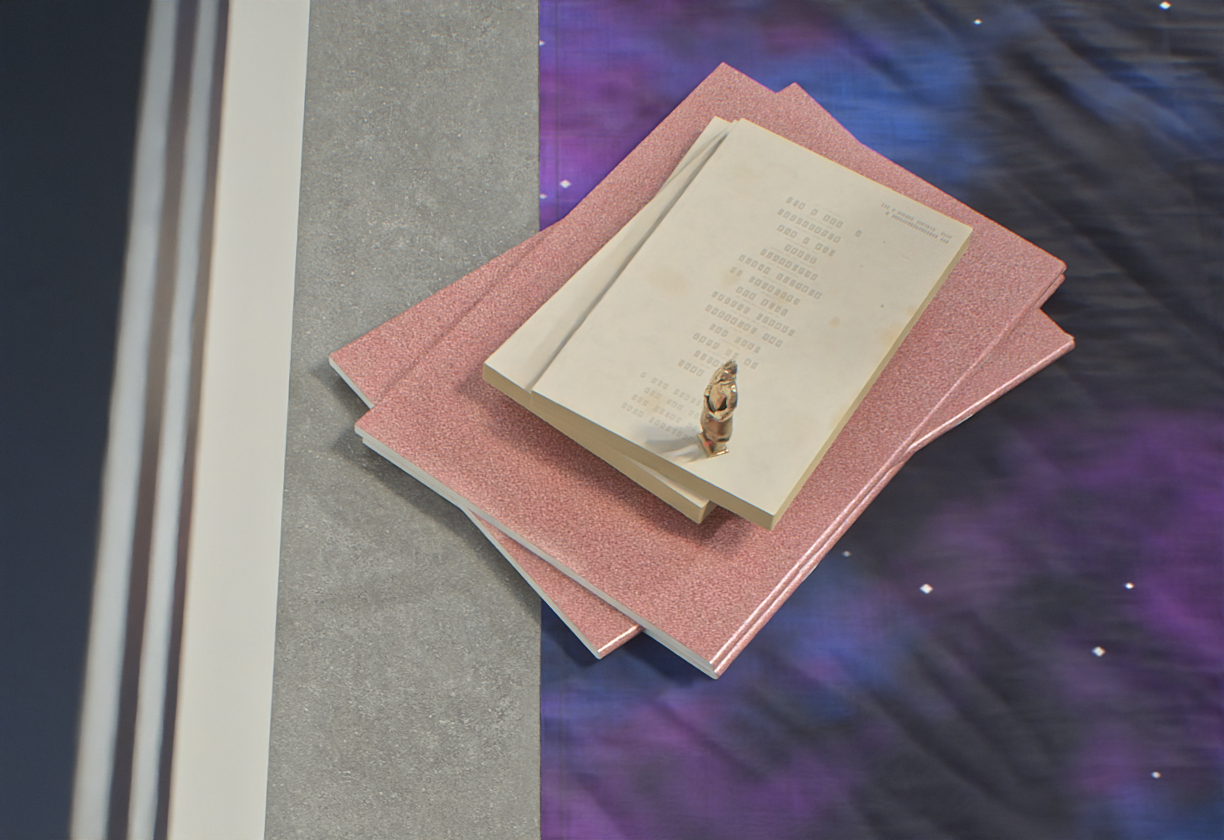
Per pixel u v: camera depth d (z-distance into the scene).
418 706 1.045
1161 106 1.207
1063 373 1.132
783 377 1.061
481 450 1.082
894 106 1.203
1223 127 1.201
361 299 1.143
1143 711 1.051
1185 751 1.043
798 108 1.176
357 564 1.077
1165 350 1.139
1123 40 1.226
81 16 0.165
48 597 0.144
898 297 1.083
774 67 1.213
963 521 1.093
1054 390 1.127
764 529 1.065
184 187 0.190
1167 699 1.054
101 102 0.162
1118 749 1.042
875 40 1.222
